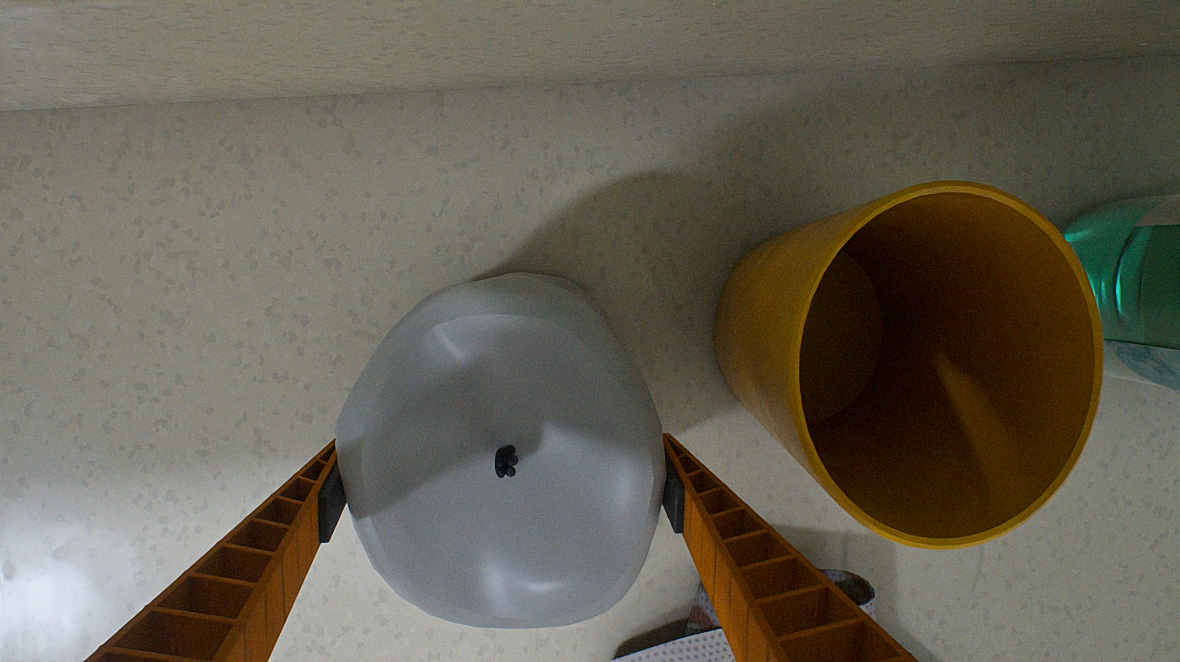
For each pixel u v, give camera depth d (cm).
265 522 14.8
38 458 22.9
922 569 25.8
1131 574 26.6
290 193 23.3
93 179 22.7
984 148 25.5
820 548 25.4
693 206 24.6
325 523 16.3
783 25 19.1
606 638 24.8
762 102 24.7
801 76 24.7
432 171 23.7
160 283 23.0
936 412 21.2
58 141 22.6
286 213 23.3
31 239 22.6
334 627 23.9
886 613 25.7
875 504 17.9
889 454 21.1
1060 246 16.4
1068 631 26.4
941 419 20.9
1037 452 17.5
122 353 23.0
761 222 24.8
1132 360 22.6
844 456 21.6
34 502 22.9
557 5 16.4
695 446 24.9
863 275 24.8
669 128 24.4
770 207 24.8
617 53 20.6
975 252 19.1
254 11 15.4
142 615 11.8
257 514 15.1
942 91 25.2
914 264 21.9
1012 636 26.2
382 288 23.7
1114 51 24.6
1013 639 26.2
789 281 17.3
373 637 24.1
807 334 24.7
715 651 23.6
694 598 24.5
